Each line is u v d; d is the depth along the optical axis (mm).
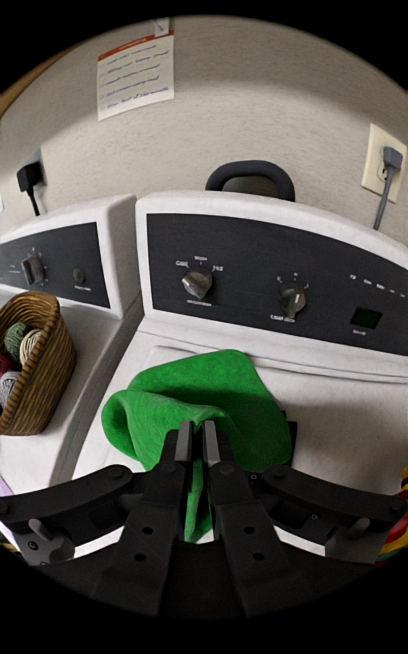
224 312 246
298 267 190
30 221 256
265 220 174
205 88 125
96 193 295
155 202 189
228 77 103
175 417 107
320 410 166
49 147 194
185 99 144
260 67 75
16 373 150
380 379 201
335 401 170
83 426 203
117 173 259
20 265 286
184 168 242
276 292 213
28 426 129
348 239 156
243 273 211
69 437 172
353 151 139
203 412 101
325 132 136
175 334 267
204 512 104
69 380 214
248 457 98
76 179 269
